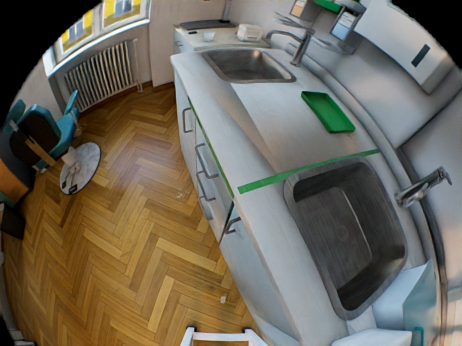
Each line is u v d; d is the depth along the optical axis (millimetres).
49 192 1066
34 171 1004
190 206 1321
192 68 543
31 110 244
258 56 708
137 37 880
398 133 493
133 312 1033
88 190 1184
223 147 452
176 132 1476
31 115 266
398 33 135
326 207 661
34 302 708
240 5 703
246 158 454
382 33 191
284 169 465
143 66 1312
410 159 490
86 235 1092
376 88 473
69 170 1059
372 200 582
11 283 555
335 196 685
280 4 488
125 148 1349
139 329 1005
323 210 655
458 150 250
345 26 314
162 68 1345
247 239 538
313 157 498
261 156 464
